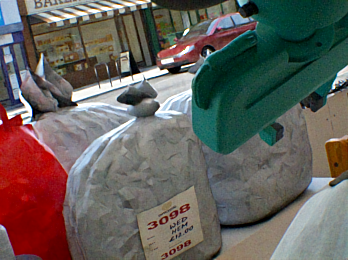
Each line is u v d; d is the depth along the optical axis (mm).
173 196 915
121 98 940
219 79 422
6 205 896
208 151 1075
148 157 893
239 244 945
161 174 901
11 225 894
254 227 1090
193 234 934
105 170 855
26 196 918
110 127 1222
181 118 961
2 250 752
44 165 966
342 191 565
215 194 1093
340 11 398
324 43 442
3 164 915
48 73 1240
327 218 557
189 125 962
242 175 1075
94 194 837
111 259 842
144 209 877
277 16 397
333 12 394
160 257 888
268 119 472
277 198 1121
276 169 1120
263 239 940
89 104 1267
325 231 551
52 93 1220
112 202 845
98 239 834
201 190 956
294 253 567
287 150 1136
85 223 836
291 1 382
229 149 460
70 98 1243
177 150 926
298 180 1167
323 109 1670
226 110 427
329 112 1693
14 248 890
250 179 1078
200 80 413
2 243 753
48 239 939
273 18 400
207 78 415
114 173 853
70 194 876
